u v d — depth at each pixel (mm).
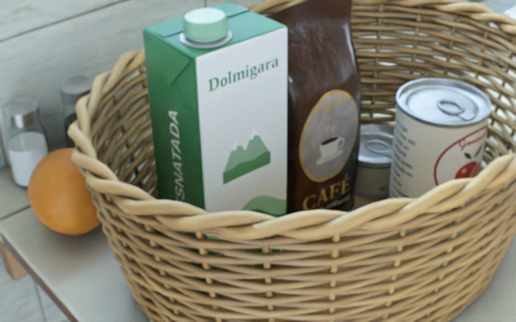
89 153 453
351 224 393
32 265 595
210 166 491
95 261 598
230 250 411
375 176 644
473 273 499
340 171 599
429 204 404
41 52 696
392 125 717
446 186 413
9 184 691
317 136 565
